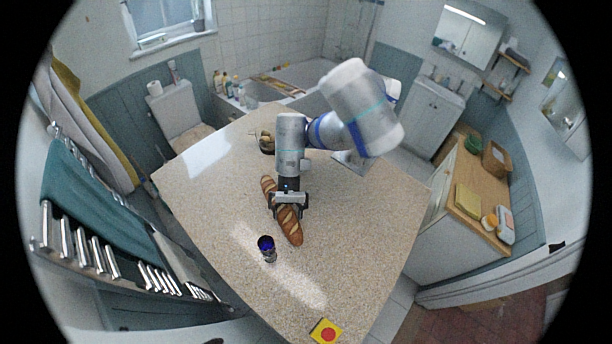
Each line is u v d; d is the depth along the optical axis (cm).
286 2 156.3
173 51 113.2
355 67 28.4
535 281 38.5
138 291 28.9
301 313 50.1
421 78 174.2
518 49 93.2
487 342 81.5
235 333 50.7
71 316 13.8
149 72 107.4
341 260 61.9
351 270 59.8
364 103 29.9
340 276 58.3
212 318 76.5
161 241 67.1
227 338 42.1
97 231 25.3
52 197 15.8
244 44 158.3
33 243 9.2
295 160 58.7
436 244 84.1
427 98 162.9
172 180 76.5
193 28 123.5
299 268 59.3
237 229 66.1
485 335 85.9
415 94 169.6
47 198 14.9
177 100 125.6
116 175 66.7
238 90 139.3
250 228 66.9
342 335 46.1
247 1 128.4
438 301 91.1
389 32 177.4
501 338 80.3
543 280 35.3
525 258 43.8
